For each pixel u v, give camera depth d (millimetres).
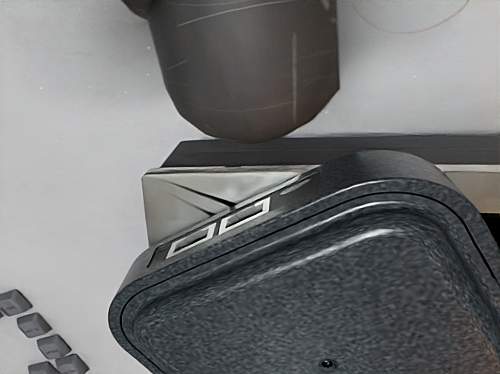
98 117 254
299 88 71
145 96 242
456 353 149
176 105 81
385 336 150
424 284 135
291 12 63
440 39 203
